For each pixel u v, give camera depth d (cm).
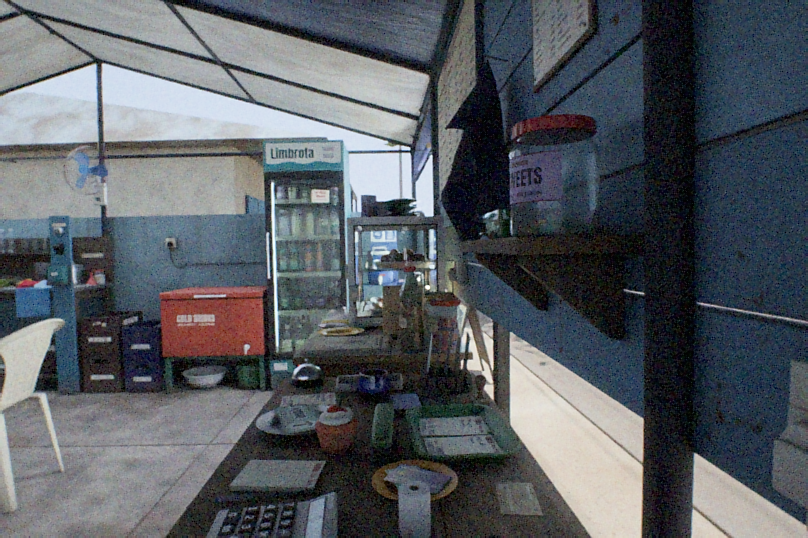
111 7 264.9
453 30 175.8
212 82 381.6
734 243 39.6
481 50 134.7
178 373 404.8
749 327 38.2
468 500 64.9
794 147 33.3
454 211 118.9
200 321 365.5
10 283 404.7
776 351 35.5
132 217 427.2
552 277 58.0
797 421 27.5
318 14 211.0
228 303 365.6
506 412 140.1
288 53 264.4
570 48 71.2
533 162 56.3
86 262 418.2
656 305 46.1
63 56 392.8
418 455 79.6
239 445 84.8
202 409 331.5
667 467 45.9
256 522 57.9
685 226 44.5
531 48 93.3
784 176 34.2
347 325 192.3
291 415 95.2
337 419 80.3
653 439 46.8
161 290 430.8
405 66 244.9
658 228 45.6
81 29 334.9
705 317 43.7
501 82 116.2
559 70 78.0
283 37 251.1
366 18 204.3
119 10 266.4
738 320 39.5
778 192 34.8
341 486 69.5
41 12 320.2
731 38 39.2
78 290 371.8
